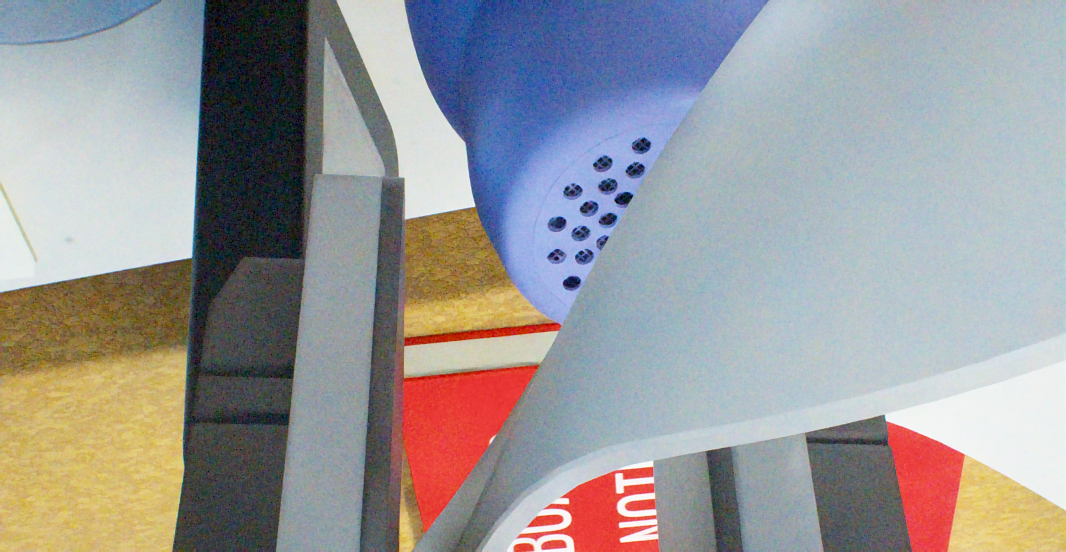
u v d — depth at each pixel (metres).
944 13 0.104
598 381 0.115
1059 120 0.093
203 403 0.133
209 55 0.448
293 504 0.121
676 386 0.106
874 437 0.135
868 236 0.099
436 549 0.147
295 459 0.124
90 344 0.573
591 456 0.112
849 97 0.106
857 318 0.098
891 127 0.102
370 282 0.136
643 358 0.110
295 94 0.437
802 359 0.100
